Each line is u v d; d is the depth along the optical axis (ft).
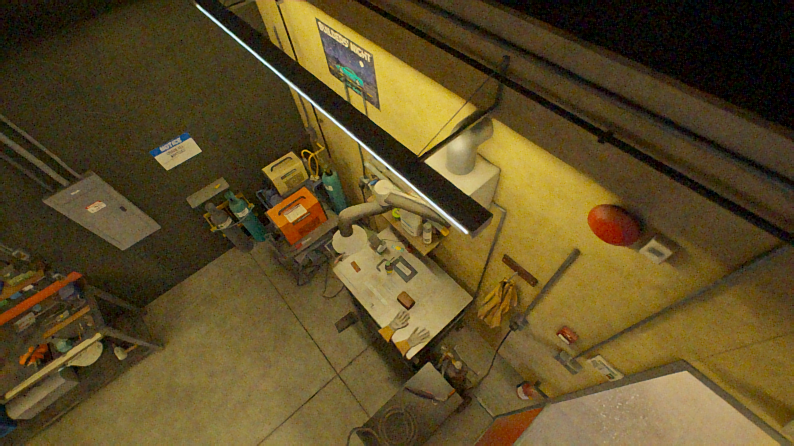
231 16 6.618
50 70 7.511
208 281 13.850
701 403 10.692
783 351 3.811
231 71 10.053
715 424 10.388
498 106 4.827
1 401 9.422
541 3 3.827
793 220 3.005
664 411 10.636
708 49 3.238
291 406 11.300
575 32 3.501
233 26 6.419
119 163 9.598
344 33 6.828
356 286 10.203
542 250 6.147
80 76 7.903
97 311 10.247
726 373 4.623
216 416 11.269
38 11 6.867
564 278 6.151
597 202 4.540
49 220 9.326
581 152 4.258
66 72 7.702
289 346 12.321
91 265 10.914
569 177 4.648
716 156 3.097
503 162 5.505
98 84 8.209
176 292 13.675
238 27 6.390
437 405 8.792
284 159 12.422
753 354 4.127
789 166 2.803
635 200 4.086
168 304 13.426
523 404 10.957
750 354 4.159
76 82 7.922
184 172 11.038
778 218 3.082
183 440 10.961
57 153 8.518
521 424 6.339
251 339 12.528
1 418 10.657
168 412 11.412
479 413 10.895
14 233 8.974
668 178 3.624
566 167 4.583
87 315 10.198
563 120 4.177
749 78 2.997
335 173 11.515
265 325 12.772
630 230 4.107
